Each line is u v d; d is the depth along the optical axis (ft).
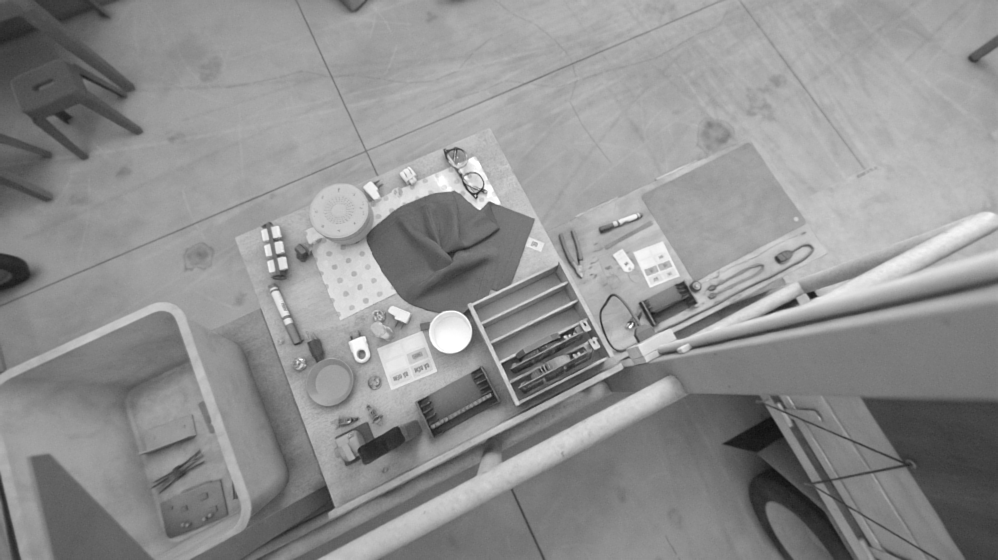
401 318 2.891
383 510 3.383
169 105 6.264
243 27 6.575
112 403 3.240
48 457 1.462
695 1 6.742
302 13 6.648
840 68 6.485
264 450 3.013
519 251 3.041
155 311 2.706
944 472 3.629
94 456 2.946
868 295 1.046
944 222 5.921
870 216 5.933
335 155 6.103
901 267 2.295
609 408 2.161
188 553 2.402
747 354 1.498
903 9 6.735
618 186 6.026
